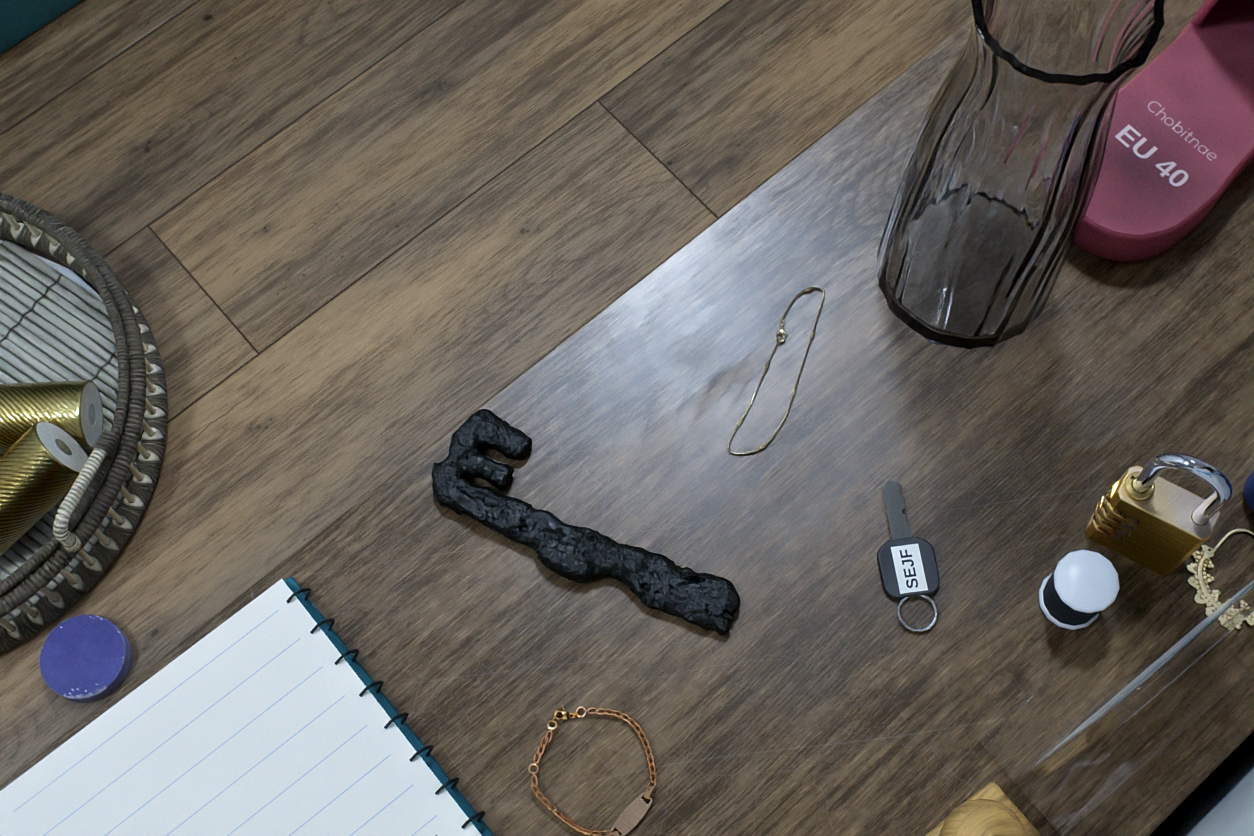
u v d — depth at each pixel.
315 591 0.692
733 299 0.742
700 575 0.688
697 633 0.684
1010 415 0.720
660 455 0.714
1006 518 0.702
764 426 0.719
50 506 1.504
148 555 1.557
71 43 1.778
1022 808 0.655
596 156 1.718
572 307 1.651
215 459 1.593
